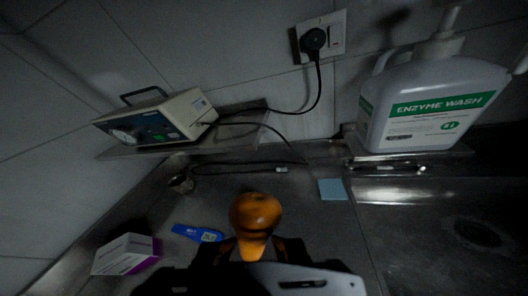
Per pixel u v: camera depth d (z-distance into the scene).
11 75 0.371
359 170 0.505
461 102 0.242
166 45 0.364
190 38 0.345
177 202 0.596
